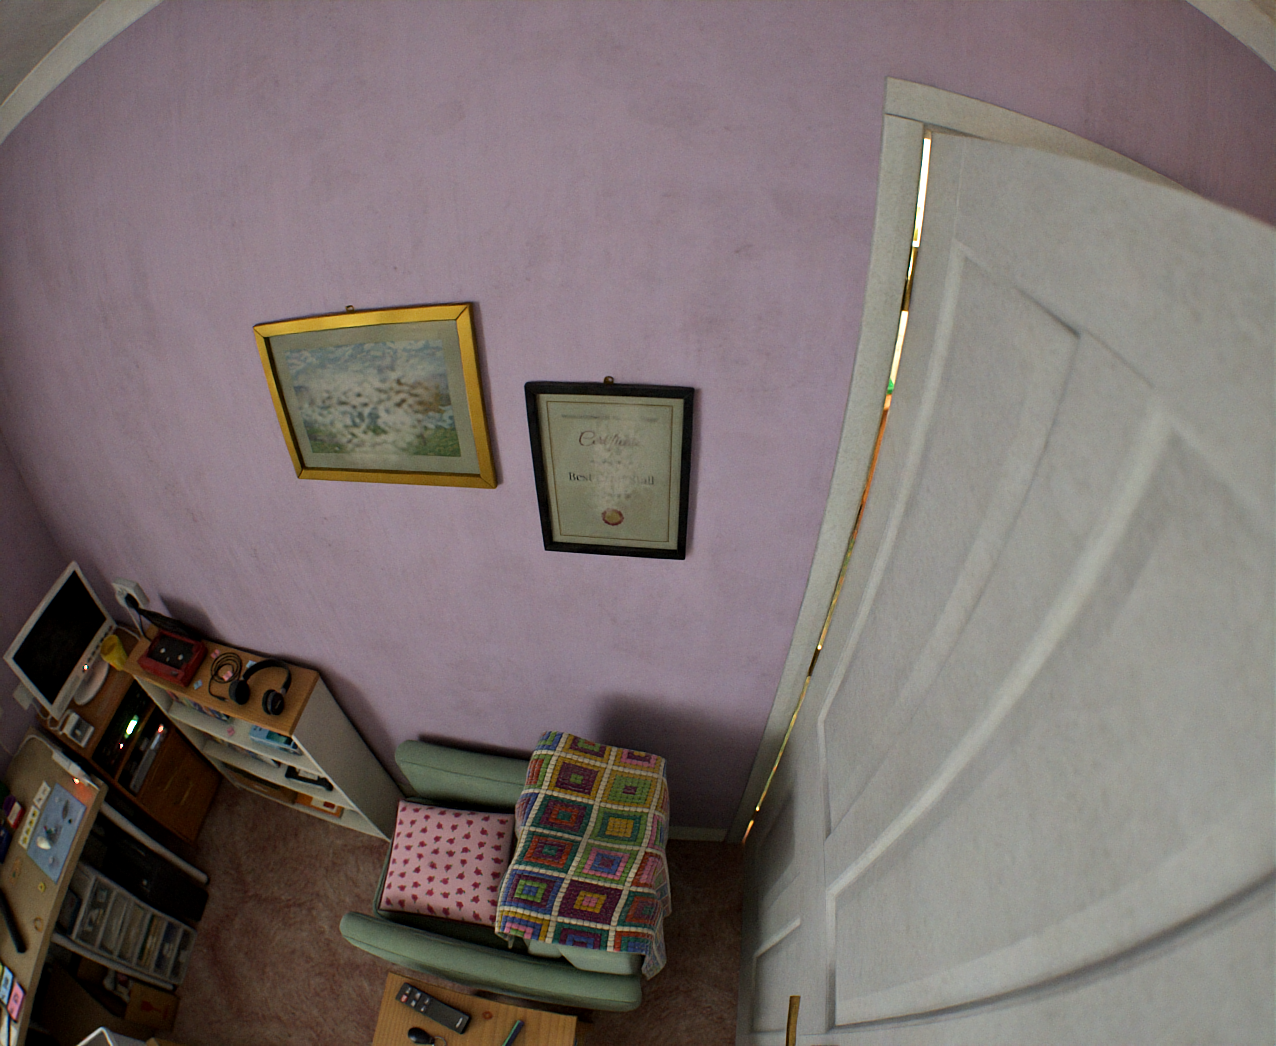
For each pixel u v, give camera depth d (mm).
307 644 1276
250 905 1331
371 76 522
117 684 1238
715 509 901
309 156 587
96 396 852
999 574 433
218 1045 822
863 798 698
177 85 475
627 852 930
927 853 472
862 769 744
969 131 506
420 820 1289
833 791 859
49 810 793
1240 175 402
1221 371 174
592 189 624
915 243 2347
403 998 806
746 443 825
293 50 480
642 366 767
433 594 1087
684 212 634
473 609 1101
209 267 684
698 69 520
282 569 1106
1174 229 191
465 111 561
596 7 474
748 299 696
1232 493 178
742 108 546
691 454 845
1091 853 233
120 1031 585
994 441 459
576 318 732
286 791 1619
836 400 769
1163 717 207
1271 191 387
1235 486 172
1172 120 403
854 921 616
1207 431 190
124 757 1182
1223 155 397
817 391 764
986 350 469
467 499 932
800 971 778
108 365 801
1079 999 174
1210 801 150
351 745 1455
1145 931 160
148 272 680
